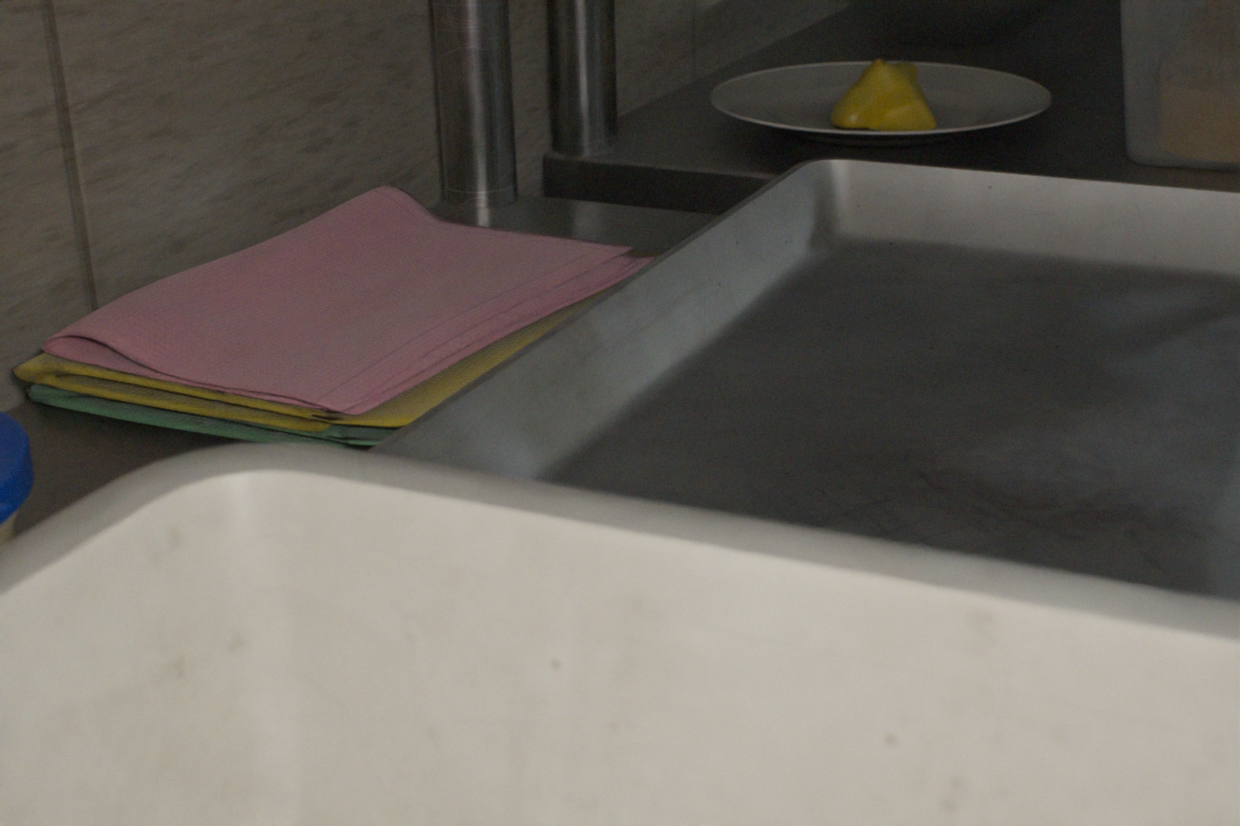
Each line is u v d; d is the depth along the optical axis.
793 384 0.588
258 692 0.349
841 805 0.305
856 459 0.528
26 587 0.302
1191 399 0.567
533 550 0.322
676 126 1.039
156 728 0.329
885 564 0.299
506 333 0.647
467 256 0.720
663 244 0.811
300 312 0.661
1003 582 0.292
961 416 0.558
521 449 0.515
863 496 0.504
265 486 0.343
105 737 0.317
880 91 0.995
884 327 0.639
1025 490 0.505
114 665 0.320
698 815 0.318
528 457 0.517
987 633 0.288
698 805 0.317
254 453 0.351
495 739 0.334
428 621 0.335
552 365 0.540
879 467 0.522
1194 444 0.533
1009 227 0.715
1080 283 0.682
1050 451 0.530
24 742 0.300
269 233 0.850
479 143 0.864
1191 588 0.447
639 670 0.317
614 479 0.519
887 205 0.736
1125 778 0.283
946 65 1.096
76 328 0.630
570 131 0.973
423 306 0.658
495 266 0.705
